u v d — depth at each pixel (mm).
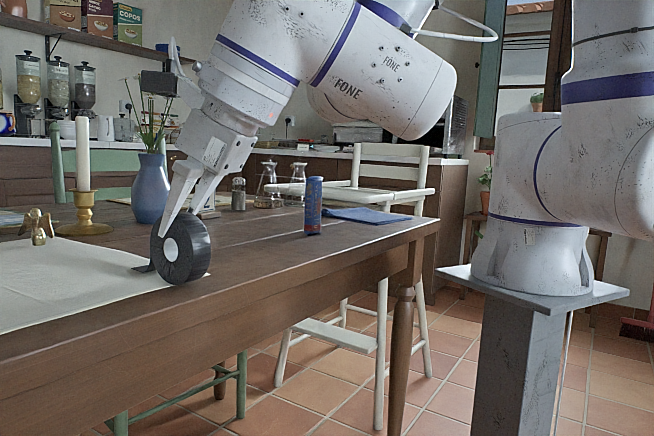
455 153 2865
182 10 3424
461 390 1786
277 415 1556
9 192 2057
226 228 911
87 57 2856
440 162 2562
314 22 444
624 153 521
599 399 1767
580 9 565
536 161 668
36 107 2448
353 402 1662
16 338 372
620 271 2658
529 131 706
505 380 788
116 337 414
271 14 438
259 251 727
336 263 750
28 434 403
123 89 3091
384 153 1844
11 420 389
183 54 3481
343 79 472
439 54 3105
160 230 512
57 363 369
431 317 2575
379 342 1499
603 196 549
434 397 1725
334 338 1524
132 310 448
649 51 516
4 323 398
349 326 2388
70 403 434
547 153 649
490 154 2846
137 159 1585
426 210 2661
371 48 459
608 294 728
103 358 405
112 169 1525
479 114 2798
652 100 514
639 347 2294
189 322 488
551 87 2839
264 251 729
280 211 1190
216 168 486
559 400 910
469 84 3015
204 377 1783
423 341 1830
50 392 416
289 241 817
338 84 478
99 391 459
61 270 566
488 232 788
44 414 413
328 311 2587
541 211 702
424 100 480
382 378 1500
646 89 513
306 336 1831
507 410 786
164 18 3299
